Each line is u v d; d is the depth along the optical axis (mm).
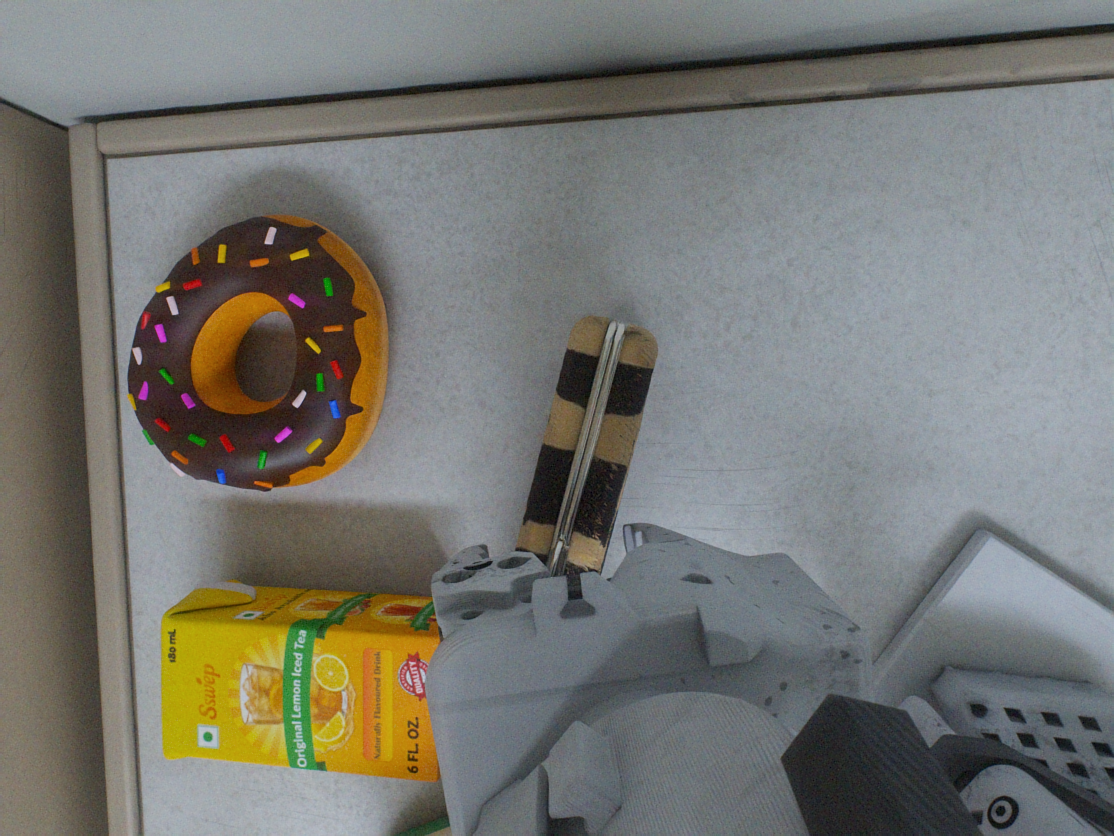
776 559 120
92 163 267
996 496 232
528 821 68
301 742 227
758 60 241
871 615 239
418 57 233
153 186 268
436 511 259
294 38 218
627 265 245
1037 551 231
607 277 246
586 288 247
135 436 275
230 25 209
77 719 282
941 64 223
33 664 262
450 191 252
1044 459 229
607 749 72
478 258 252
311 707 226
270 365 265
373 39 220
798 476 240
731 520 244
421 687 220
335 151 258
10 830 251
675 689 93
